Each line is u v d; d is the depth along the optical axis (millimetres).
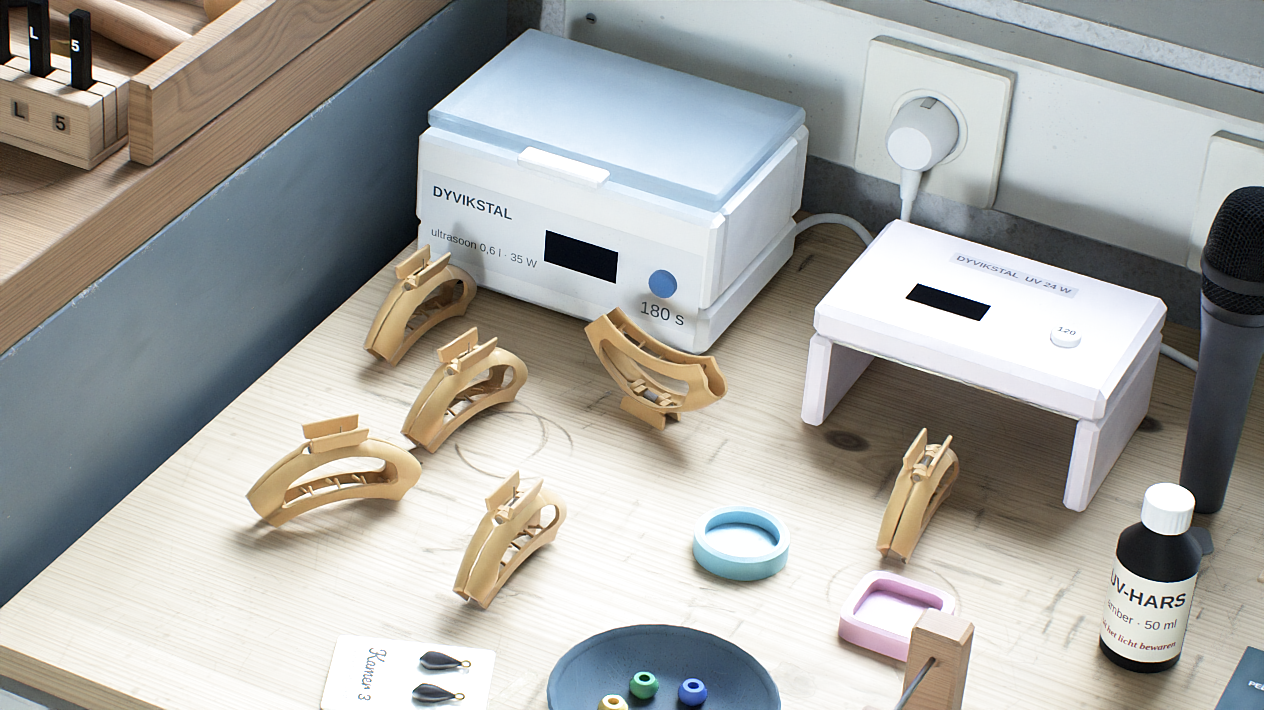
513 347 1674
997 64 1706
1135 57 1711
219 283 1592
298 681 1424
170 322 1556
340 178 1685
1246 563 1554
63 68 1495
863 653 1471
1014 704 1446
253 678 1423
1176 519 1432
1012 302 1606
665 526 1546
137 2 1637
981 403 1660
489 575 1463
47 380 1461
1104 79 1685
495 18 1811
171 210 1522
